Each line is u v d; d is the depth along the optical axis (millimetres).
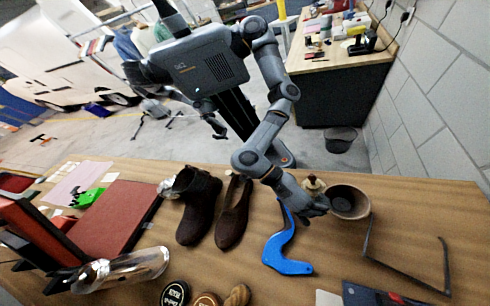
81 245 580
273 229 487
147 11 3025
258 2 4088
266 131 456
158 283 469
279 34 4638
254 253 457
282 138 1845
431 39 653
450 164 548
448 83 563
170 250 524
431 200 434
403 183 480
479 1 459
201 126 2454
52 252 399
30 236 369
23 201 355
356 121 1555
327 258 409
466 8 500
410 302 312
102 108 3627
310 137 1747
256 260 445
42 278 571
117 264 391
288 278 402
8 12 4962
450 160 549
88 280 343
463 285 326
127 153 2479
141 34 1273
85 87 3308
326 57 1163
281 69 512
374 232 420
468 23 492
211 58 531
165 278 473
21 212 355
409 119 798
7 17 4948
